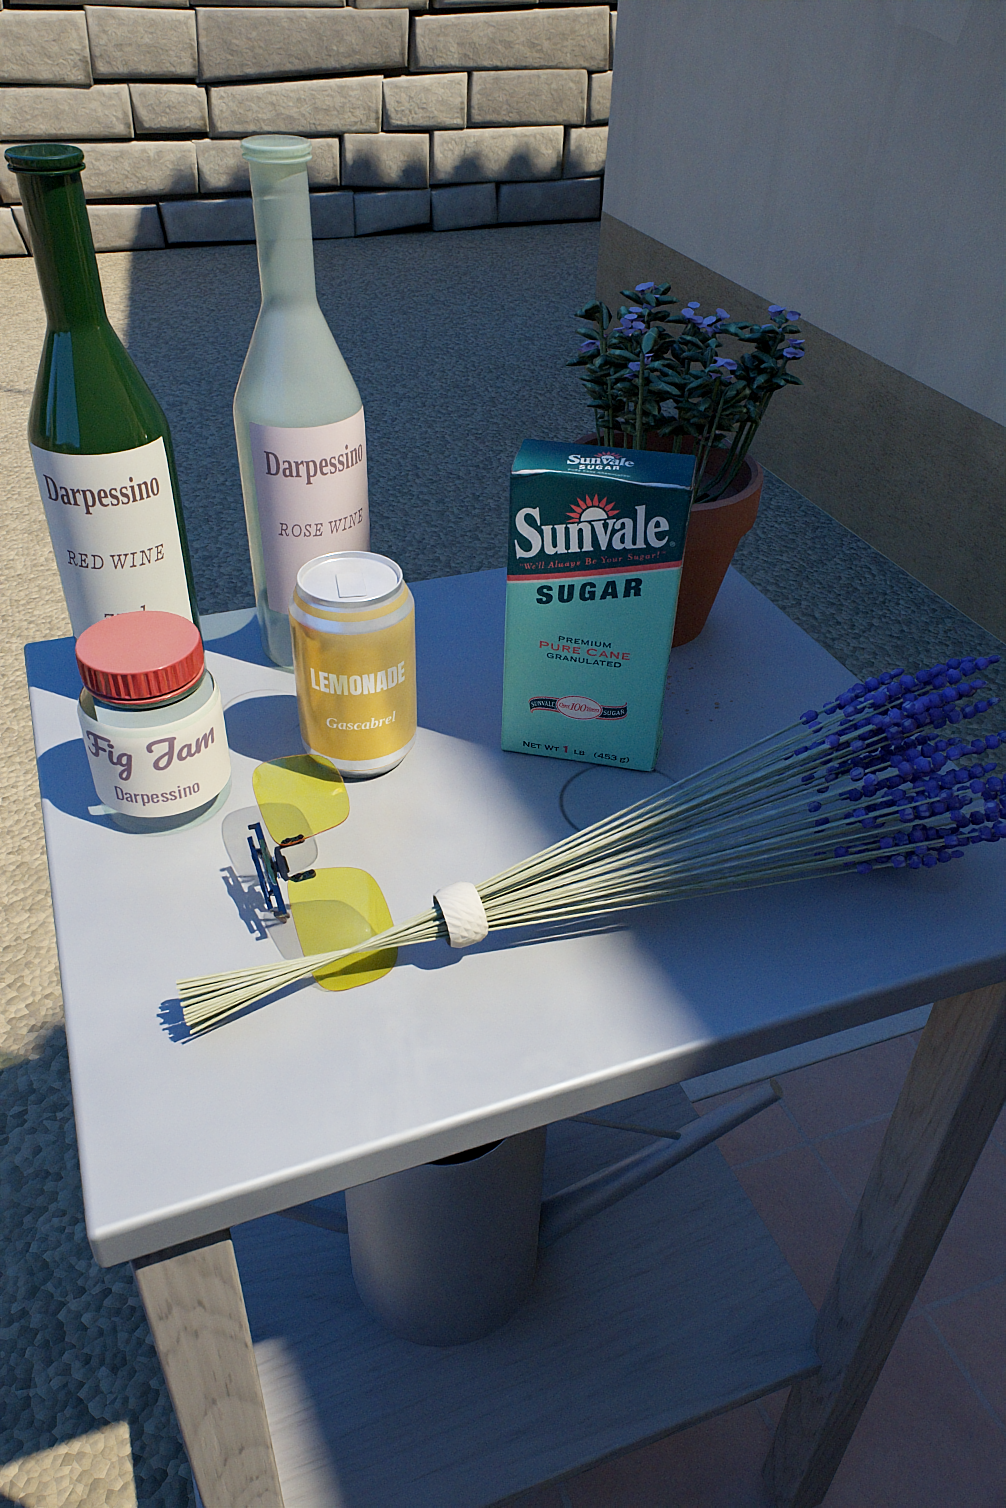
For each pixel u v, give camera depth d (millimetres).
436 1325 865
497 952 549
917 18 2090
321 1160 459
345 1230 910
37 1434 1055
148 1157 458
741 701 722
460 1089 487
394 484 2685
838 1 2271
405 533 2489
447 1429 838
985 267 2052
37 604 2212
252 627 777
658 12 2865
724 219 2767
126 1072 490
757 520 2581
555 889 584
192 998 504
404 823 621
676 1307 913
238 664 741
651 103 2973
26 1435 1054
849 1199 1254
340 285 3935
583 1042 508
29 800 1753
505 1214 802
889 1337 842
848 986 538
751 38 2543
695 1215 975
